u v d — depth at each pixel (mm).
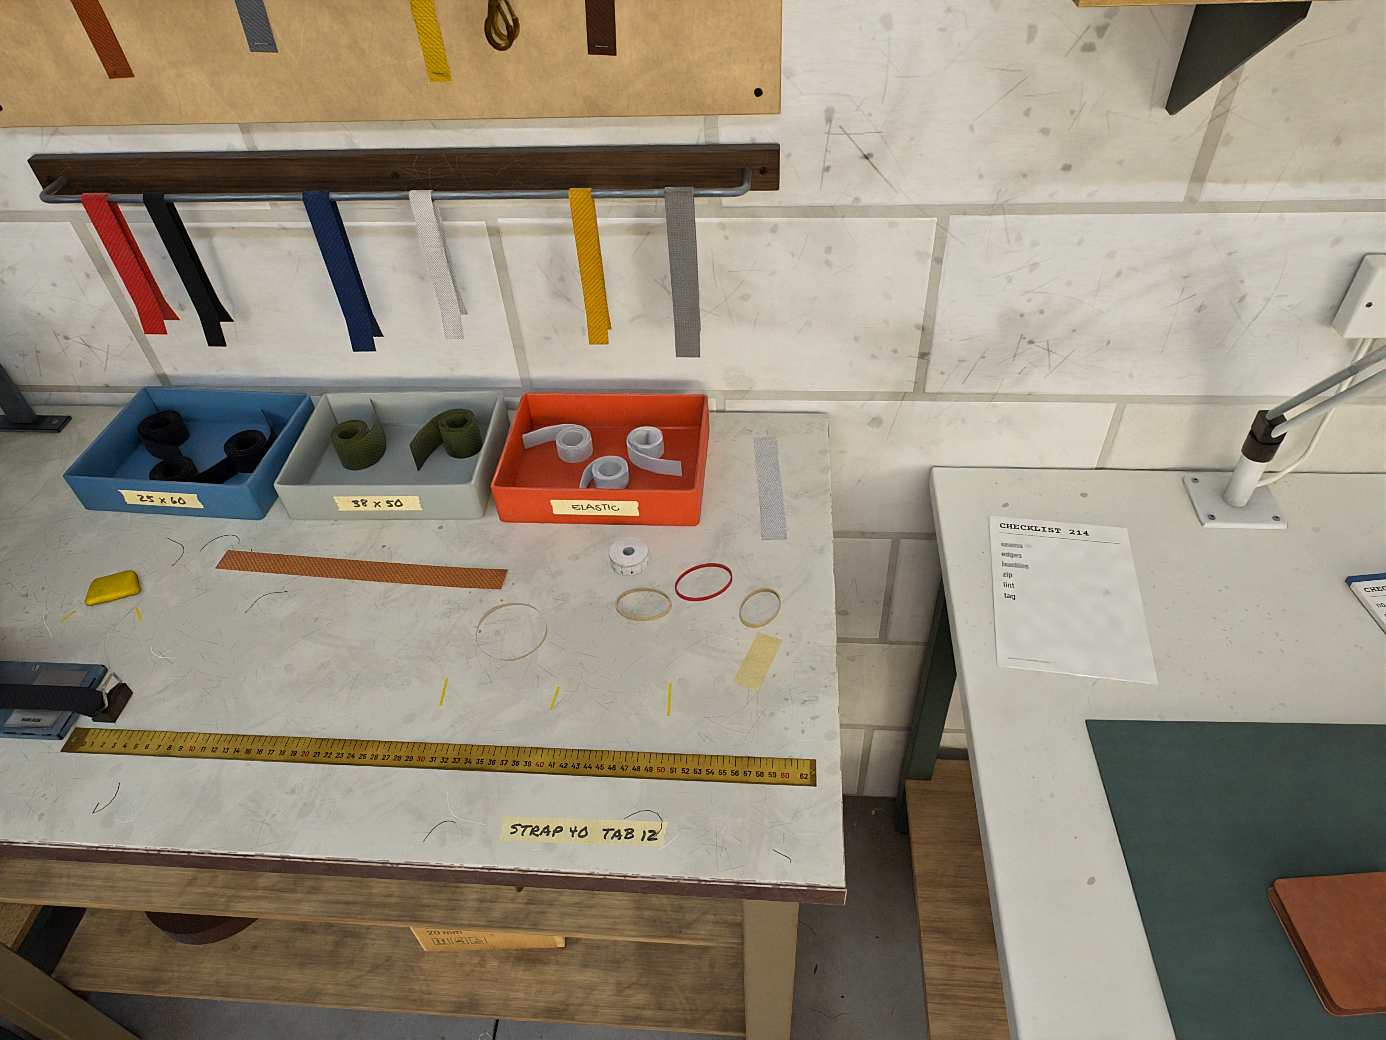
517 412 1021
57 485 1047
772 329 1008
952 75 813
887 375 1039
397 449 1058
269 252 990
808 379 1051
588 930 1025
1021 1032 677
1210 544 1009
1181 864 756
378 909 1053
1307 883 725
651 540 941
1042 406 1051
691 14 780
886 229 918
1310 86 798
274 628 881
